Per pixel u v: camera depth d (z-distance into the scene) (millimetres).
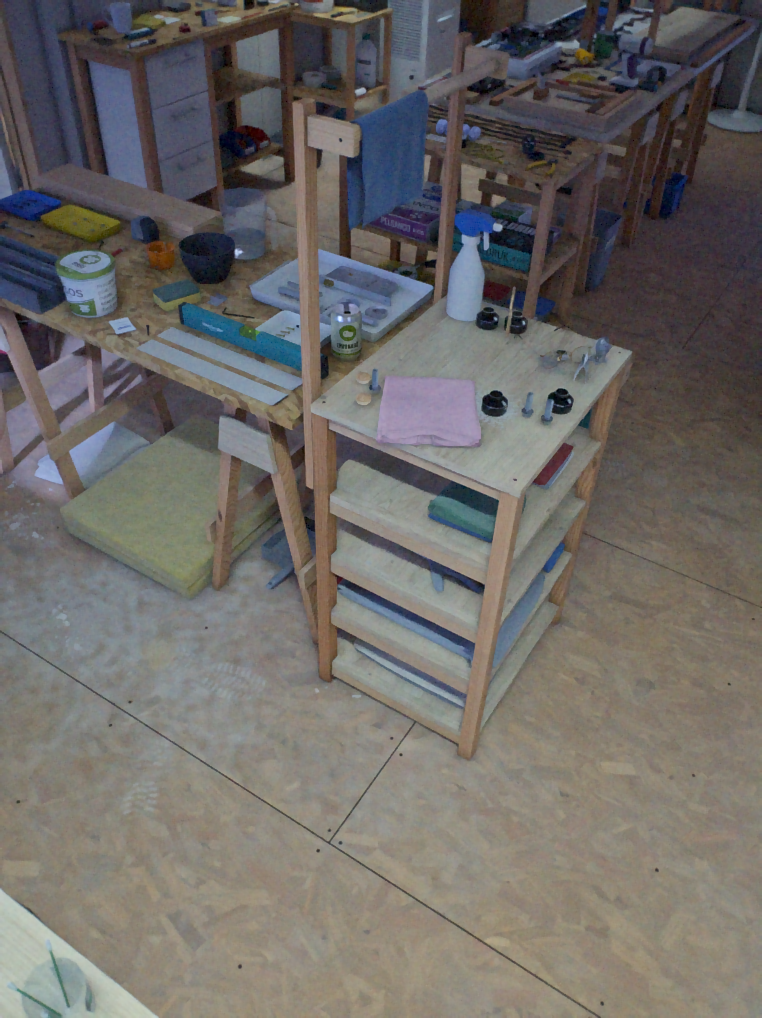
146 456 2698
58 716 2096
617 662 2274
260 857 1849
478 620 1766
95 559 2495
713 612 2417
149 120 3644
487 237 1763
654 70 3444
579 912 1783
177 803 1936
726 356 3446
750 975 1702
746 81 5467
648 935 1753
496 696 2084
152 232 2223
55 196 2459
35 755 2014
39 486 2726
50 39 3611
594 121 3012
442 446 1546
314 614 2219
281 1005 1635
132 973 1668
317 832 1895
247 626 2326
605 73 3567
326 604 1996
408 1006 1640
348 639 2201
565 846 1889
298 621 2345
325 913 1765
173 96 3699
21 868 1815
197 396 3123
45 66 3698
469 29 6026
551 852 1878
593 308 3707
